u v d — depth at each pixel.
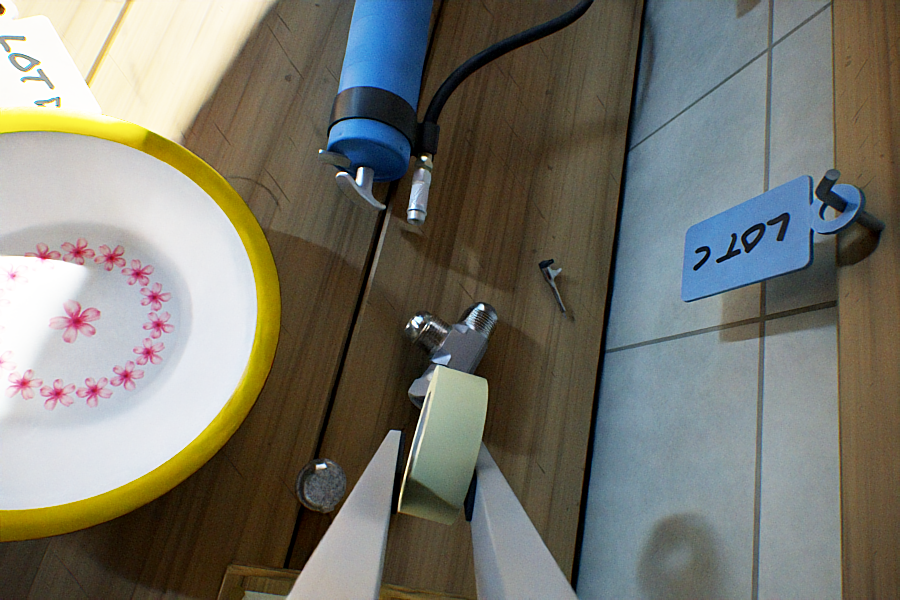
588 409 0.406
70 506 0.242
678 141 0.421
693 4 0.460
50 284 0.293
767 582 0.250
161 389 0.299
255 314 0.291
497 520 0.139
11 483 0.245
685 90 0.432
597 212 0.452
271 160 0.359
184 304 0.315
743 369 0.298
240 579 0.272
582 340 0.418
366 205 0.349
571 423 0.398
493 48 0.393
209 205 0.297
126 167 0.291
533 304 0.409
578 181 0.452
